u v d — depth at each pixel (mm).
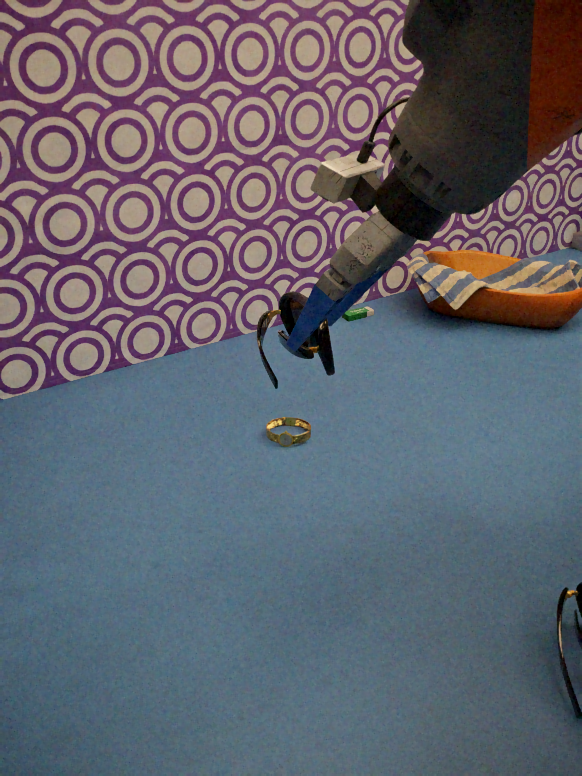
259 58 1183
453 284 1348
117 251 1178
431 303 1434
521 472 992
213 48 1136
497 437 1067
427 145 558
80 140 1080
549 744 639
